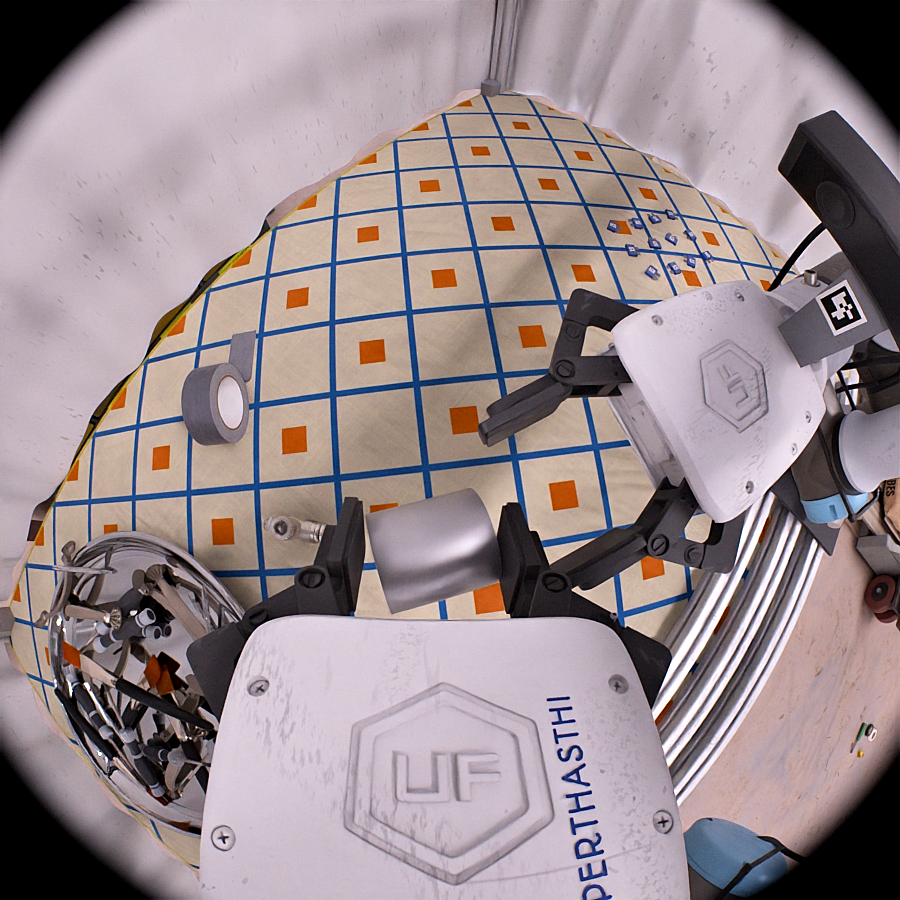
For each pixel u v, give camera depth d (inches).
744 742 34.28
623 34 12.77
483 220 17.10
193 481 13.68
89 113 5.79
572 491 14.05
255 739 2.16
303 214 17.07
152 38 5.25
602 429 14.67
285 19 8.43
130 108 6.96
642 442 7.06
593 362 6.19
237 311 15.57
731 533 5.74
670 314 5.65
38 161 5.40
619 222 17.56
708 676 11.31
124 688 9.74
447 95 19.25
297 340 15.24
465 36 16.14
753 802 30.95
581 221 17.40
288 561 13.12
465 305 15.81
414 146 18.62
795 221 15.79
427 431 14.45
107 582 12.31
